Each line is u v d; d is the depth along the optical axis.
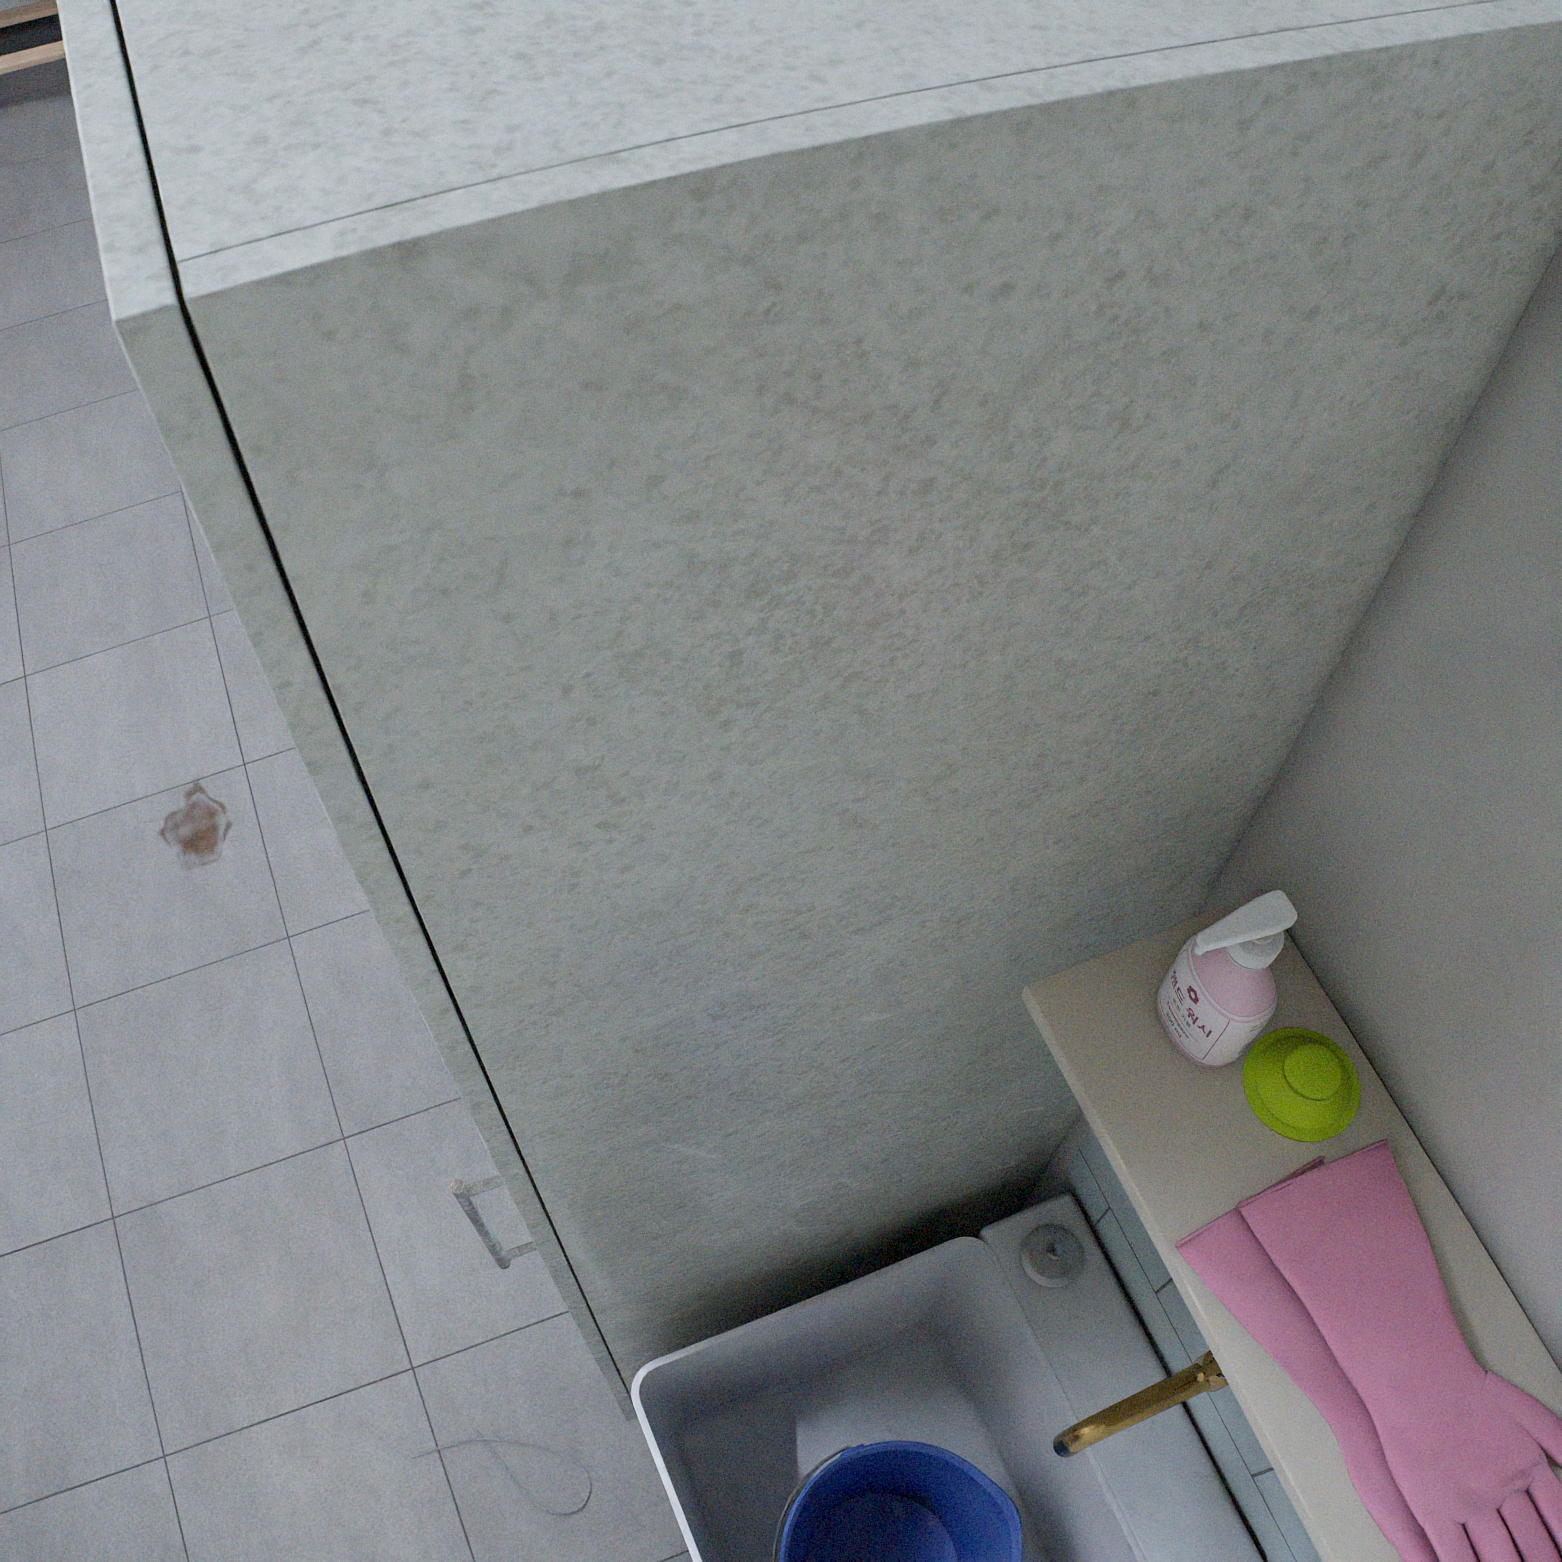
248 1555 1.928
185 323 0.358
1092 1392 1.407
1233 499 0.621
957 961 0.947
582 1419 2.050
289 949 2.458
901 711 0.658
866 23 0.426
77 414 3.188
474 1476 2.001
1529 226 0.538
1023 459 0.541
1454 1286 0.822
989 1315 1.540
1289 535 0.665
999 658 0.654
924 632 0.612
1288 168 0.462
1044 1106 1.362
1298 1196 0.837
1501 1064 0.773
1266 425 0.583
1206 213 0.466
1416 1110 0.869
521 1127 0.889
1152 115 0.422
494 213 0.368
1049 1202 1.517
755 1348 1.512
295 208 0.370
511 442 0.435
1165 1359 1.414
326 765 0.530
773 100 0.400
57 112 3.906
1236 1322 0.812
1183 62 0.419
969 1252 1.511
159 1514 1.953
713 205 0.391
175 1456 1.999
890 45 0.419
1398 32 0.437
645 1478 2.006
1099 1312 1.452
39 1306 2.110
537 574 0.489
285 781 2.644
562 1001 0.765
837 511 0.524
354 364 0.388
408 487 0.433
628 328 0.416
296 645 0.472
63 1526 1.937
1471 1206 0.840
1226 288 0.502
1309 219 0.487
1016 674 0.672
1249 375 0.550
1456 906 0.771
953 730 0.692
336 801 0.550
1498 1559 0.725
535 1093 0.853
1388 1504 0.751
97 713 2.724
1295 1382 0.792
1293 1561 1.252
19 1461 1.983
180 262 0.358
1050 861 0.871
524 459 0.443
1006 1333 1.502
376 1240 2.188
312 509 0.424
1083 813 0.833
